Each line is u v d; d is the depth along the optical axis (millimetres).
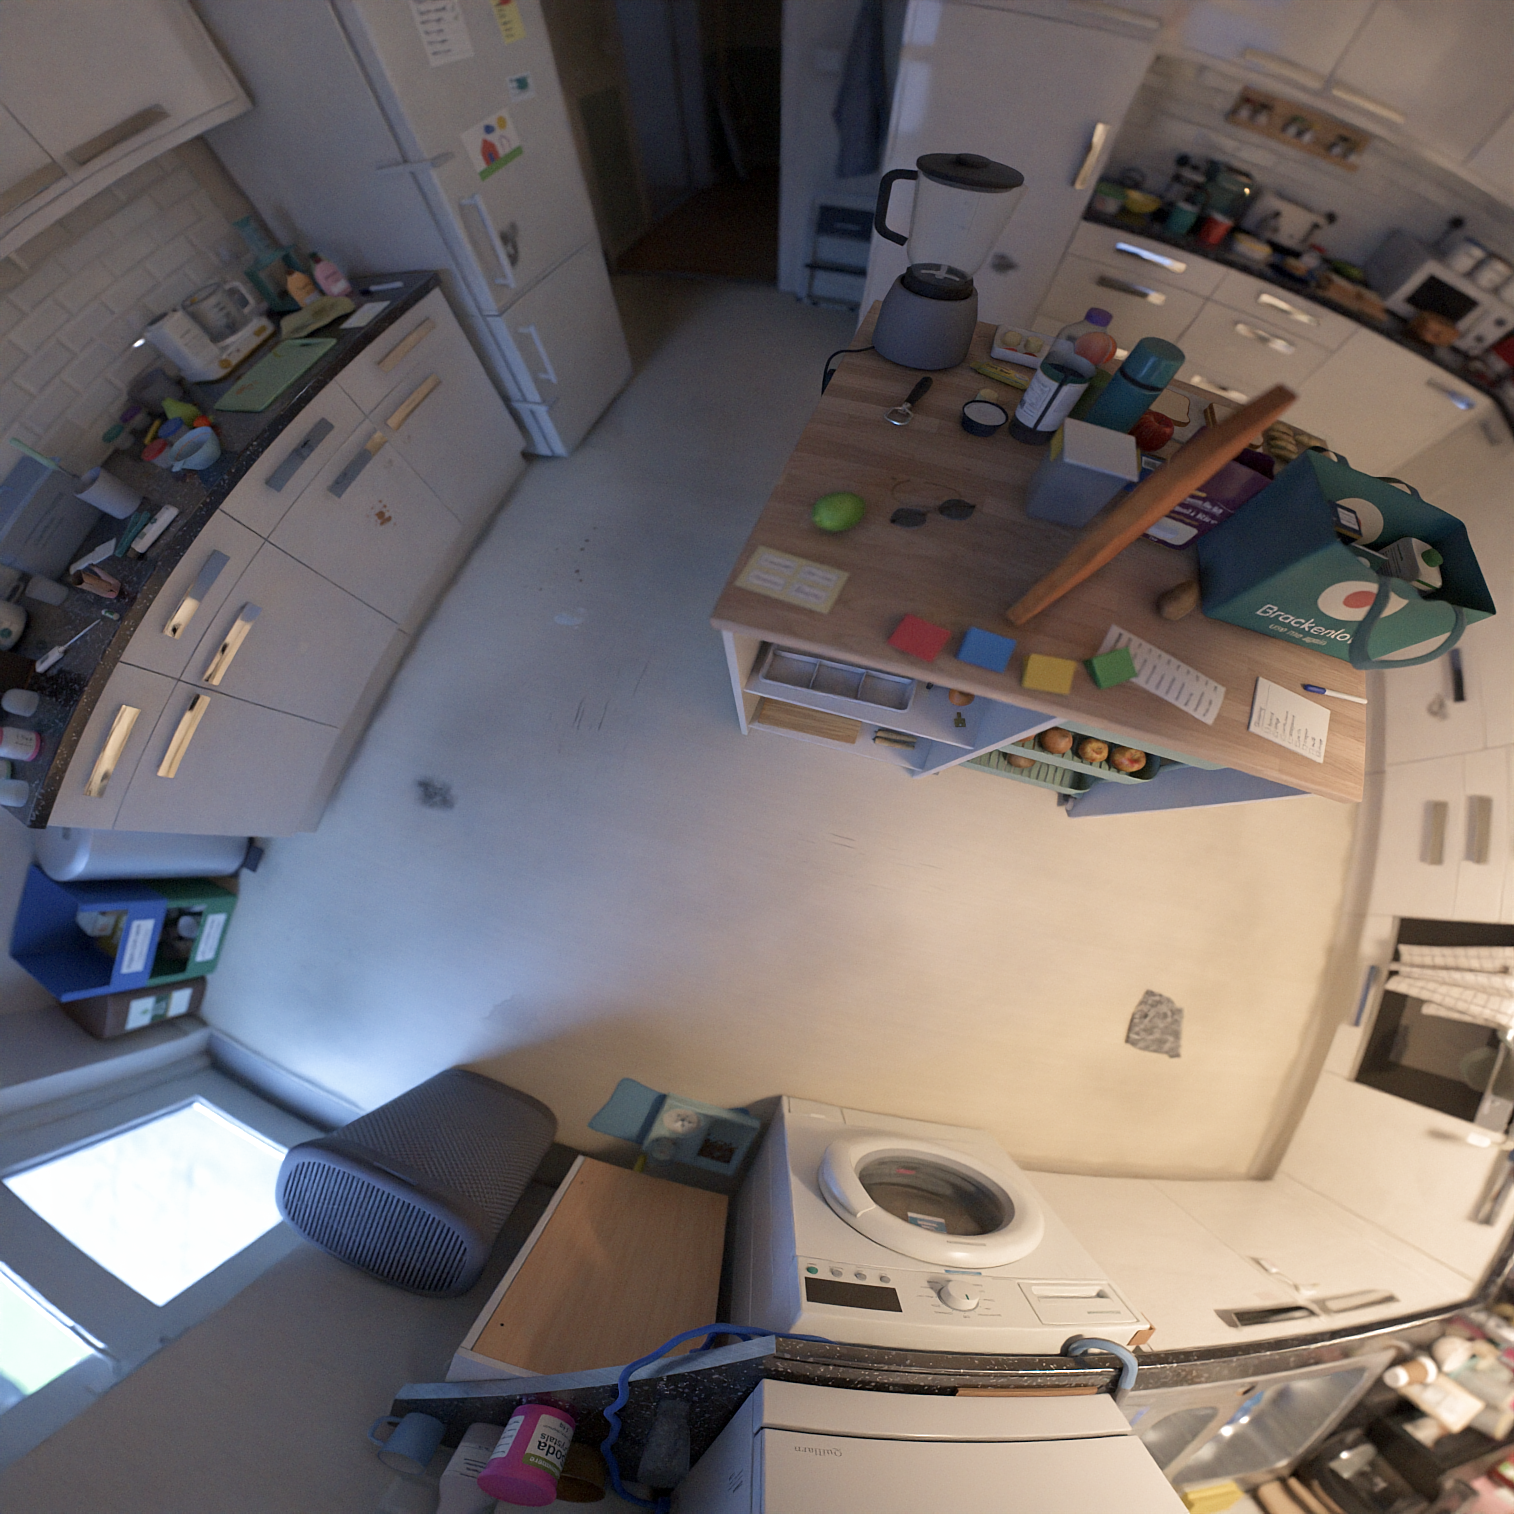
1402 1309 395
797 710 1502
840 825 1531
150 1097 1036
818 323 2099
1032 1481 233
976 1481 242
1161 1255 723
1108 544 448
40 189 304
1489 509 1065
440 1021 1391
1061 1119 1283
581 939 1458
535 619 1712
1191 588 660
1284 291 1071
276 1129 1183
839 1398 394
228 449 848
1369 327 1021
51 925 1029
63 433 758
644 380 2003
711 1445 372
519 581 1752
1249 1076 1278
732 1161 1256
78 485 719
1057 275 1359
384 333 996
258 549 1000
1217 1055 1307
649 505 1821
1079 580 647
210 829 1096
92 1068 916
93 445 840
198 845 1297
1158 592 718
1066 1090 1308
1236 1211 887
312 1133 1240
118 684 790
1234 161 941
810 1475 259
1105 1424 316
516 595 1738
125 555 789
